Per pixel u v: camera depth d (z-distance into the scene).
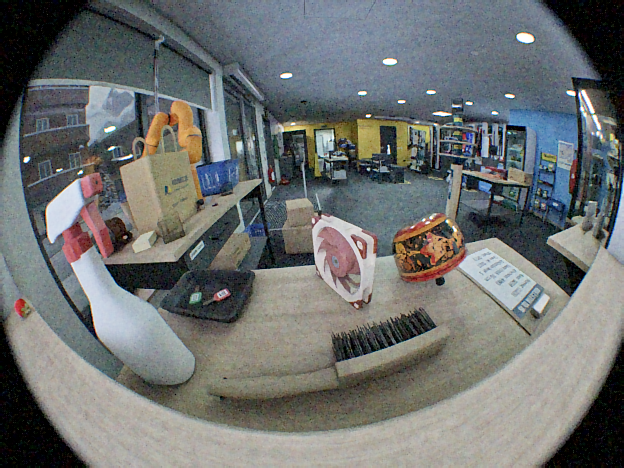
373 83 2.994
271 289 0.323
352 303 0.270
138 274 0.487
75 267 0.075
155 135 0.676
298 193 4.647
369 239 0.230
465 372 0.137
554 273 0.613
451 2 0.424
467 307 0.223
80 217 0.076
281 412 0.136
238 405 0.140
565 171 1.315
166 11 0.402
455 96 2.871
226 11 0.700
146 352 0.116
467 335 0.181
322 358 0.198
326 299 0.292
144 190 0.486
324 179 6.274
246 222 2.834
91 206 0.079
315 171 6.979
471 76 1.672
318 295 0.302
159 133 0.694
